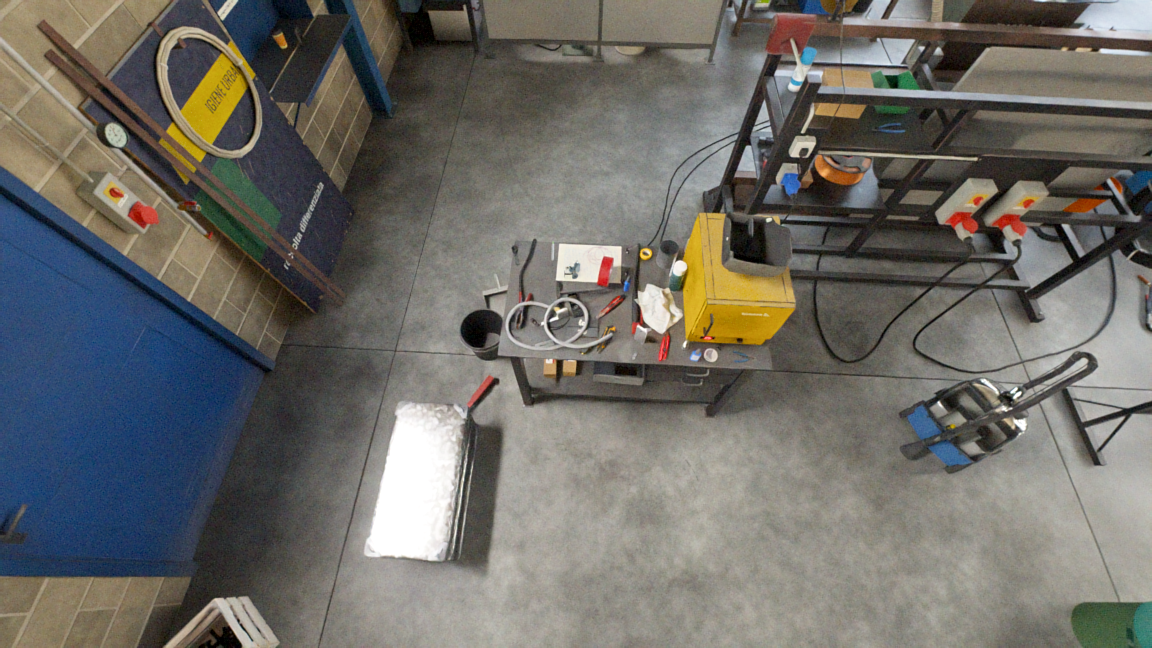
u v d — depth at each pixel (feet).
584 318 7.415
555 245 8.140
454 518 7.934
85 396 6.372
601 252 8.051
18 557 5.561
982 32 7.217
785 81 8.064
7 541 5.498
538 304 7.460
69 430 6.181
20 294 5.546
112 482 6.805
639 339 7.140
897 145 7.268
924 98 6.426
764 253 6.243
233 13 9.531
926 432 8.802
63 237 5.991
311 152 10.521
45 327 5.837
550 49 15.521
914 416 9.000
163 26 7.028
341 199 11.676
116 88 6.301
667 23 14.190
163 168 7.094
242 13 9.775
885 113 7.637
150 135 6.880
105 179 6.145
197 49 7.619
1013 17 7.319
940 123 7.757
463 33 15.528
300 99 9.472
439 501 7.713
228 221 8.315
